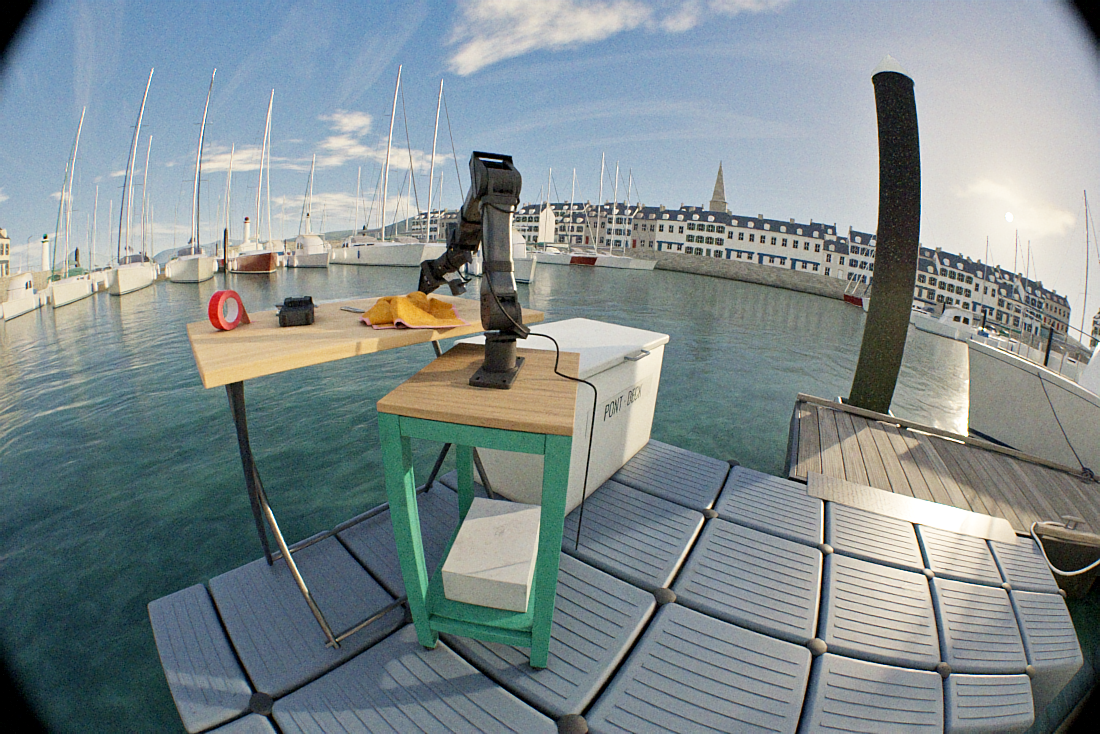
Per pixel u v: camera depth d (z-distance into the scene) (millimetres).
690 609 932
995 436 2490
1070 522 611
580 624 883
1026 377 2052
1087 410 1180
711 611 917
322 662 634
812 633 768
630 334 1764
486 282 717
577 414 1240
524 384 708
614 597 981
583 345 1480
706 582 1028
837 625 768
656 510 1405
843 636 723
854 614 791
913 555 963
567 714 618
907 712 392
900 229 2089
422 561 687
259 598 746
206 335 571
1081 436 1246
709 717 582
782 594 939
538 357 892
